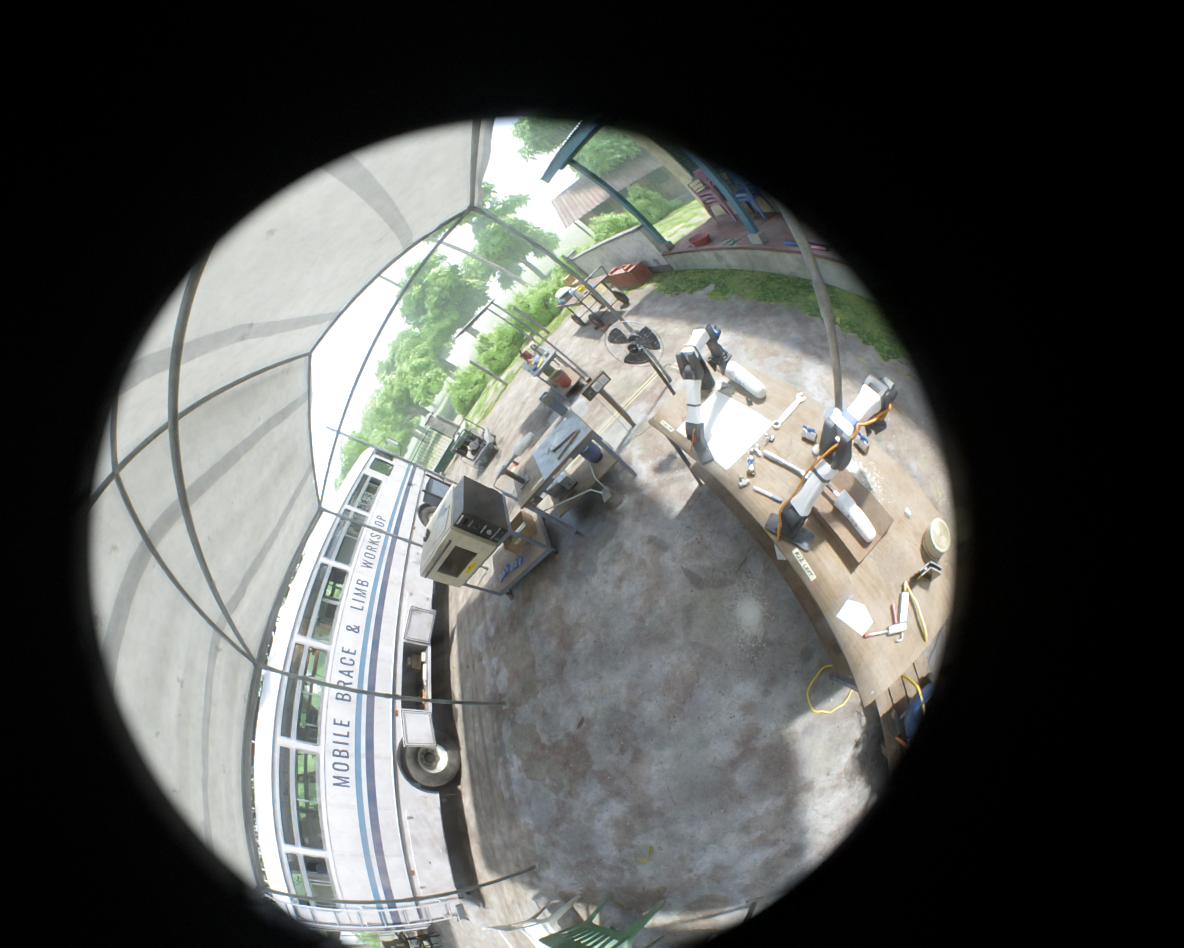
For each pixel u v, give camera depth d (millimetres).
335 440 2108
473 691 3275
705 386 997
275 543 1632
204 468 684
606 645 1993
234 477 968
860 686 251
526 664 2659
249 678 1197
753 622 1157
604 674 1901
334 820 1369
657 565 1864
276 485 1492
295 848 773
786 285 831
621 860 949
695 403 846
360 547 4109
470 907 1346
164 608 445
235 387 771
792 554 595
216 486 810
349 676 2756
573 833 1362
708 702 1198
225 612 766
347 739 2206
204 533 778
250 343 564
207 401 572
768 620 1080
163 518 440
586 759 1675
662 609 1714
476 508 2328
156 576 400
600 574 2299
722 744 998
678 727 1275
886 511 259
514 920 923
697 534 1655
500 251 8337
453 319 11715
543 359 3304
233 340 431
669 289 2451
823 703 608
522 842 1625
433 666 4616
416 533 5228
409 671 3870
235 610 1101
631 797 1241
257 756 1364
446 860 1646
